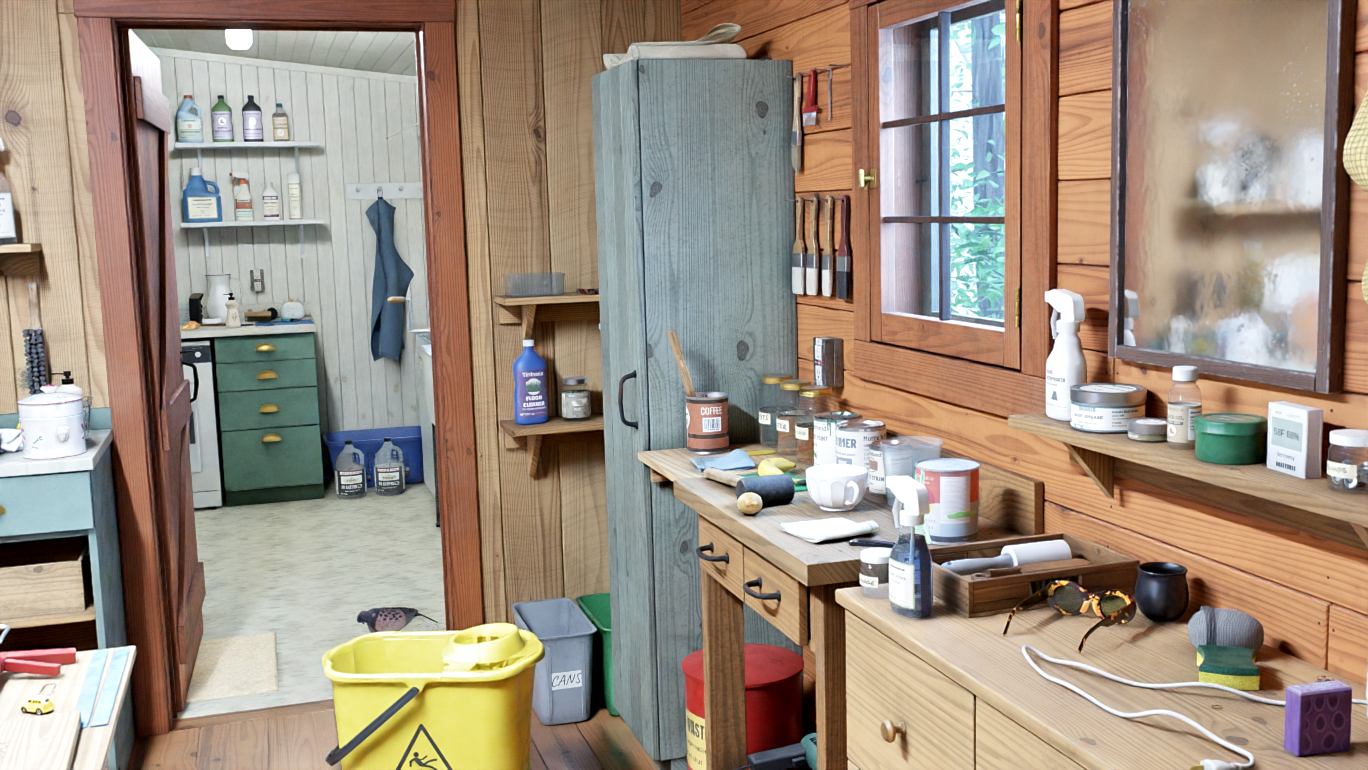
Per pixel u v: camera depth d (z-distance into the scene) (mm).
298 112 7334
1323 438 1724
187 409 4567
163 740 3856
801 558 2273
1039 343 2310
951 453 2636
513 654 3184
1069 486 2284
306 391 6931
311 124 7362
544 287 4109
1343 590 1709
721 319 3336
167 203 4353
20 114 3621
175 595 4046
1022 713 1630
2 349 3673
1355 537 1655
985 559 2156
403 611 4761
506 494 4147
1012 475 2418
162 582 3945
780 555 2349
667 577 3371
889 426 2935
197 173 7070
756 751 3137
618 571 3636
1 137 3613
